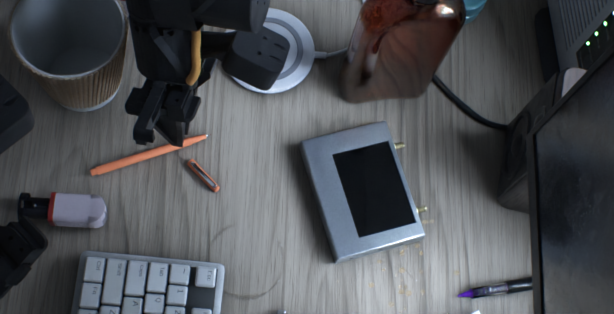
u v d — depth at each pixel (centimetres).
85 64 89.2
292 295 84.1
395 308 84.7
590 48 85.4
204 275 80.8
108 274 80.3
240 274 84.3
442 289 85.8
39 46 85.1
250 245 85.3
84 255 81.5
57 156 86.2
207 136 88.4
